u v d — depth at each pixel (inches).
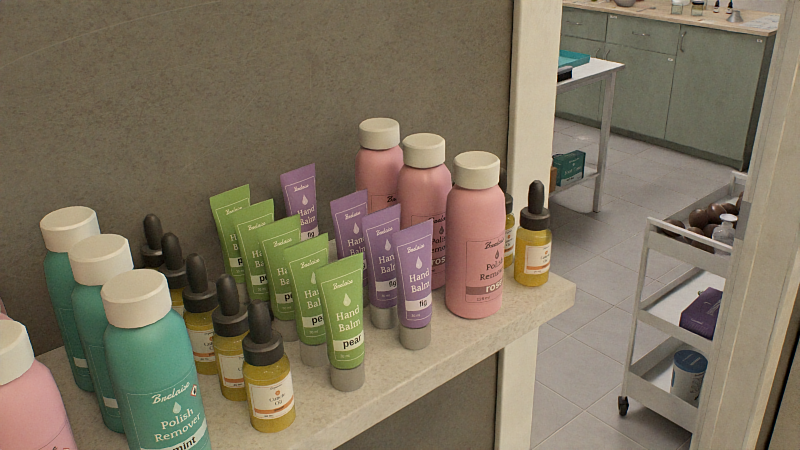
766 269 65.46
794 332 72.43
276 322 21.08
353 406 18.63
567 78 136.72
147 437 15.54
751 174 63.76
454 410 36.40
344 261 17.85
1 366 12.82
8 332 13.28
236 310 18.03
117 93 19.98
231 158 23.06
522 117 31.26
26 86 18.39
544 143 32.94
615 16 191.91
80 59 19.03
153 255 21.08
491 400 38.41
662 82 187.27
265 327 16.72
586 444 97.05
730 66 171.86
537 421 101.36
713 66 175.16
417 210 22.17
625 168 183.24
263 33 22.31
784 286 64.61
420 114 27.89
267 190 24.39
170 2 20.09
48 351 21.18
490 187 20.46
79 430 18.08
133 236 21.74
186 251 23.12
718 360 72.06
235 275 22.66
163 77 20.69
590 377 109.64
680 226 89.77
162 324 14.88
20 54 18.04
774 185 62.43
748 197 64.65
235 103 22.49
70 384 19.74
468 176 20.05
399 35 25.89
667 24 181.07
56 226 17.31
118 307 14.29
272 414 17.45
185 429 15.83
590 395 105.95
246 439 17.65
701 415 76.39
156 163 21.44
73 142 19.64
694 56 178.16
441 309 22.57
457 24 27.58
